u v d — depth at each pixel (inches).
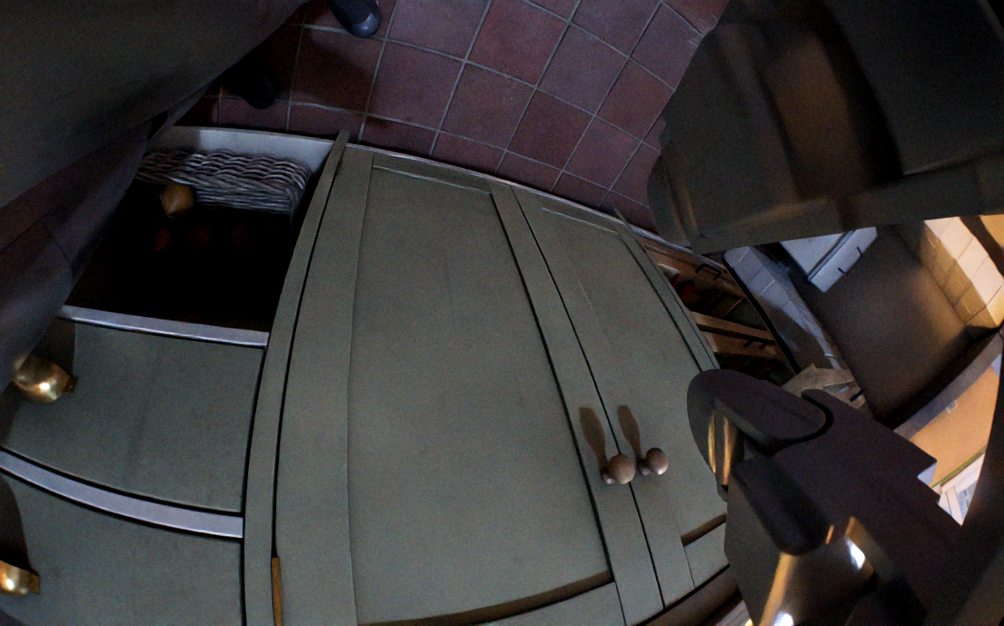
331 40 17.92
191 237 21.42
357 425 10.70
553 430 13.46
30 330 3.89
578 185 31.49
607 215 31.33
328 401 10.59
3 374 2.92
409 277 16.02
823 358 27.55
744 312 37.03
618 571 9.97
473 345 14.82
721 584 10.42
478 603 8.26
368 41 18.63
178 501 6.60
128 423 6.98
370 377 12.02
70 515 4.28
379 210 18.58
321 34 17.37
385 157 22.59
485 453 11.77
